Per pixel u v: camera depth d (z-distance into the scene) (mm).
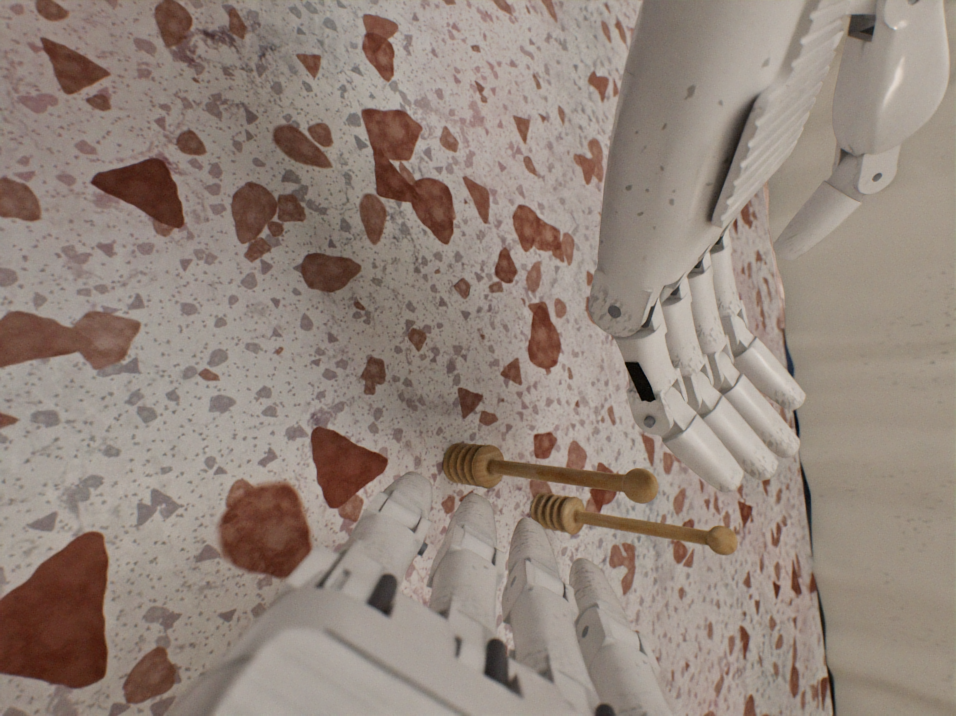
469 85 288
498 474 227
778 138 119
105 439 157
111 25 170
